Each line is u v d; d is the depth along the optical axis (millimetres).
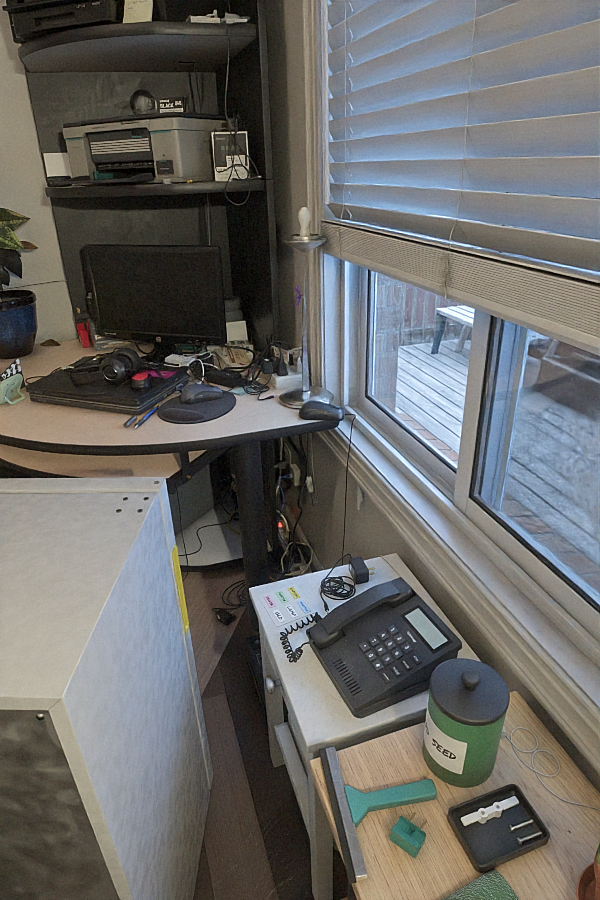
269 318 1727
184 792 1056
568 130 634
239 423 1408
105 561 759
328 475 1697
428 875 647
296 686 933
